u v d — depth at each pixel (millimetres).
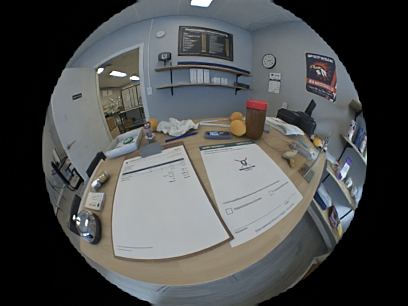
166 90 1147
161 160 241
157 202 144
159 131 389
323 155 245
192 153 274
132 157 248
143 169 210
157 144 277
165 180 188
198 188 176
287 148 299
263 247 71
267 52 713
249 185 181
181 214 130
